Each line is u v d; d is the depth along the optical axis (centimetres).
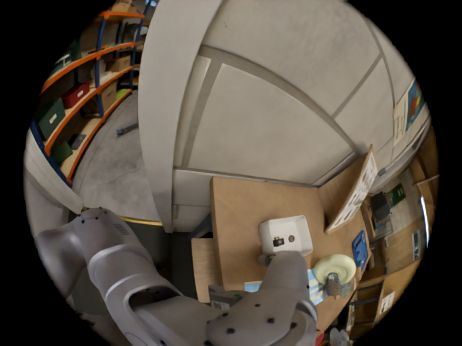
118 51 83.5
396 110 11.1
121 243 6.5
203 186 34.4
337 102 15.2
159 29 5.1
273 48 9.4
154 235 85.0
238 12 5.4
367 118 17.1
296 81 13.1
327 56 8.8
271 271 8.7
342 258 17.7
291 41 8.2
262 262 17.6
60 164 46.6
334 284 17.3
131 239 7.8
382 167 48.3
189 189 35.0
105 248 5.1
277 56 10.3
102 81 71.2
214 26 6.9
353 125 19.5
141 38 116.2
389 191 181.8
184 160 25.0
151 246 79.1
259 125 19.9
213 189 27.6
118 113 127.6
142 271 5.5
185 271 79.3
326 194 41.2
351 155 30.3
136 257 6.7
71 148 60.1
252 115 18.2
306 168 33.6
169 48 7.4
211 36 7.9
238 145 23.4
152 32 5.1
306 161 30.5
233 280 18.4
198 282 57.9
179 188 33.9
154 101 12.2
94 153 87.4
